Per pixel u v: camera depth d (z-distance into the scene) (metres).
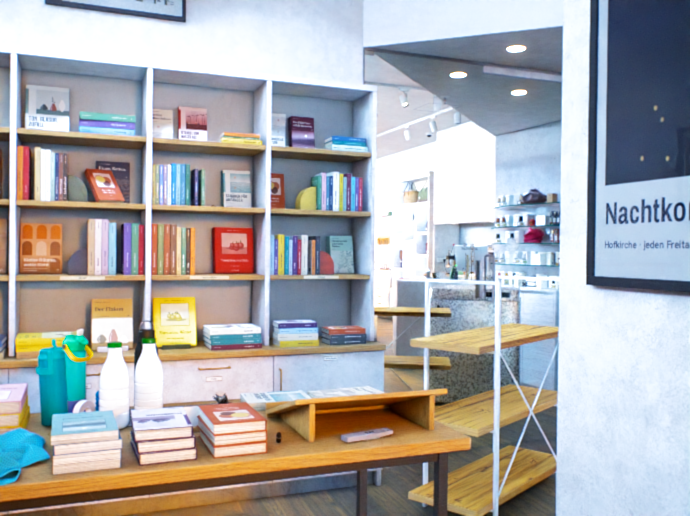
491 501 3.137
